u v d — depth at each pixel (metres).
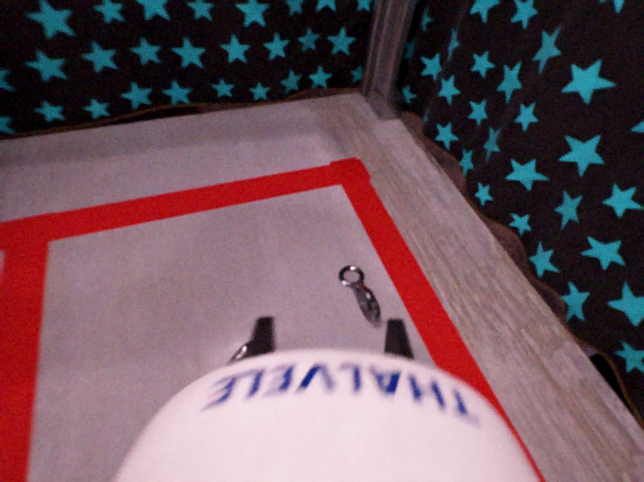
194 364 0.295
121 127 0.460
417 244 0.393
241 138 0.470
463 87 0.420
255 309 0.329
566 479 0.272
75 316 0.309
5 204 0.371
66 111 0.431
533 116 0.328
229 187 0.416
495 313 0.351
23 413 0.263
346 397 0.051
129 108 0.466
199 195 0.404
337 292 0.348
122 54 0.416
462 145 0.462
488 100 0.402
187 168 0.428
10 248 0.342
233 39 0.437
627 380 0.313
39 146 0.426
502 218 0.411
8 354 0.286
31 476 0.242
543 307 0.361
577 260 0.331
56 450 0.252
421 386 0.057
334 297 0.344
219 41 0.436
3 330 0.296
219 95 0.495
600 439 0.291
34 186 0.389
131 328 0.308
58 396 0.272
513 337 0.338
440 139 0.486
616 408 0.307
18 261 0.334
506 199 0.391
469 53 0.395
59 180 0.398
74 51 0.389
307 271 0.359
